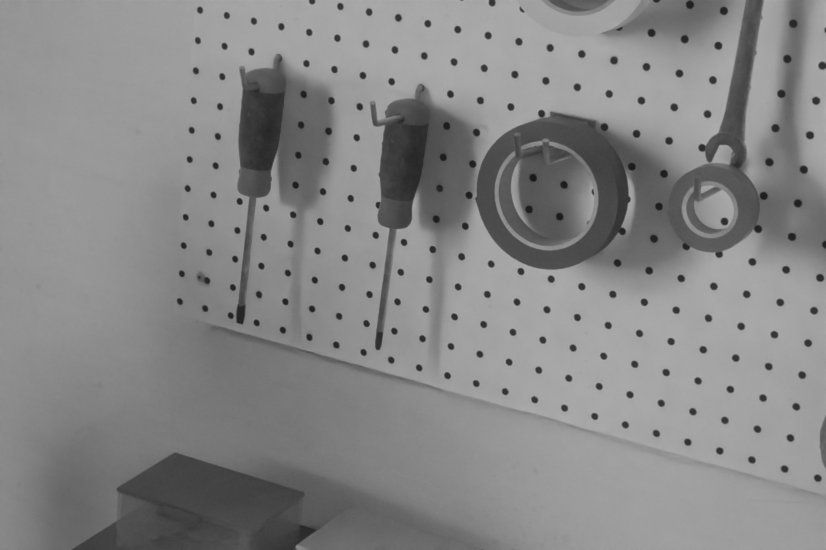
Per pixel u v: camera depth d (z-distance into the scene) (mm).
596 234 1372
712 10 1331
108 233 1642
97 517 1729
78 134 1630
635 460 1472
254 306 1566
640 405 1433
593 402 1450
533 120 1413
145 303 1644
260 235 1546
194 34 1525
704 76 1345
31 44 1628
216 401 1636
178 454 1607
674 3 1341
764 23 1316
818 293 1348
